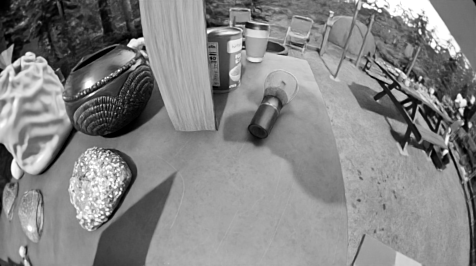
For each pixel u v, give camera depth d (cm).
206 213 14.5
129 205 14.0
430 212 68.8
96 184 11.7
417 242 54.5
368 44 385.7
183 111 19.1
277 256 11.6
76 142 19.2
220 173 17.7
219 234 13.1
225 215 14.5
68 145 18.6
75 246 8.4
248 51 36.3
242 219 14.2
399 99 237.3
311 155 19.5
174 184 16.4
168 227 13.1
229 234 13.2
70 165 16.0
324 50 348.9
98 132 16.3
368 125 164.3
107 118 15.6
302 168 18.2
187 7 10.1
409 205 85.5
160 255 11.0
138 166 17.6
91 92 12.9
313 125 23.3
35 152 11.1
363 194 103.8
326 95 202.0
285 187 16.6
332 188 16.2
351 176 116.8
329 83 229.3
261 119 19.6
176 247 11.8
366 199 100.2
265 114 20.0
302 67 38.6
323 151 20.0
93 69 12.7
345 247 11.3
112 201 12.5
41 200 9.8
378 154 132.5
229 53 22.8
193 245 12.2
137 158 18.3
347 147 139.2
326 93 205.8
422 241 51.7
